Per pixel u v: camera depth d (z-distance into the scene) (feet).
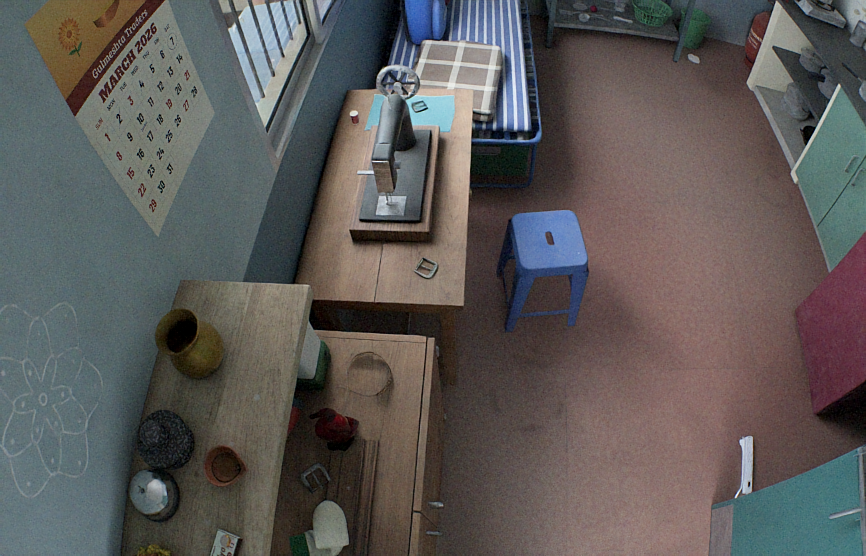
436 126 5.244
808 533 3.113
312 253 4.674
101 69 1.750
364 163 5.010
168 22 2.206
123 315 2.140
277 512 3.152
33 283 1.490
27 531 1.250
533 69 7.626
